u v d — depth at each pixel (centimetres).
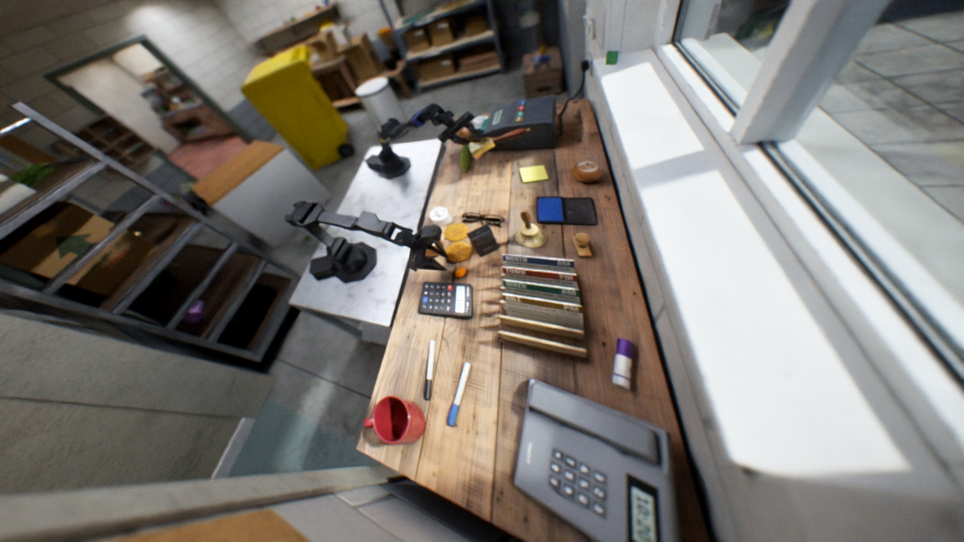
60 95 282.9
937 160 127.1
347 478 59.3
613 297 66.3
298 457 137.5
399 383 70.3
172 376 126.8
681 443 47.8
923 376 28.2
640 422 47.2
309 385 160.5
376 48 410.2
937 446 26.8
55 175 124.0
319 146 323.5
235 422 149.6
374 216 82.6
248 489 42.1
